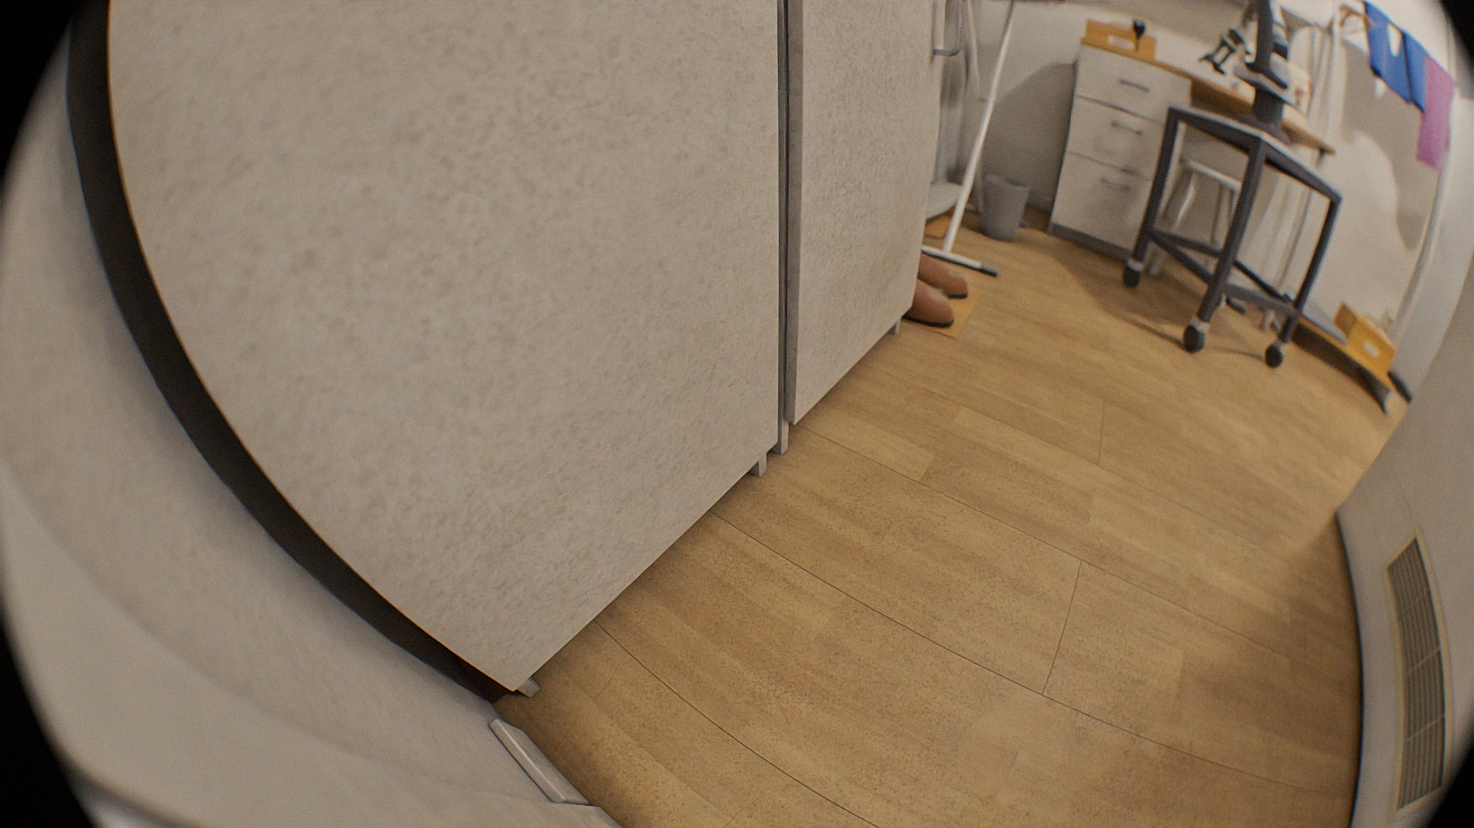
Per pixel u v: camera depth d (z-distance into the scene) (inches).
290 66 2.90
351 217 5.02
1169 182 38.90
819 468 23.64
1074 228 51.64
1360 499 12.57
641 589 18.40
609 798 11.53
